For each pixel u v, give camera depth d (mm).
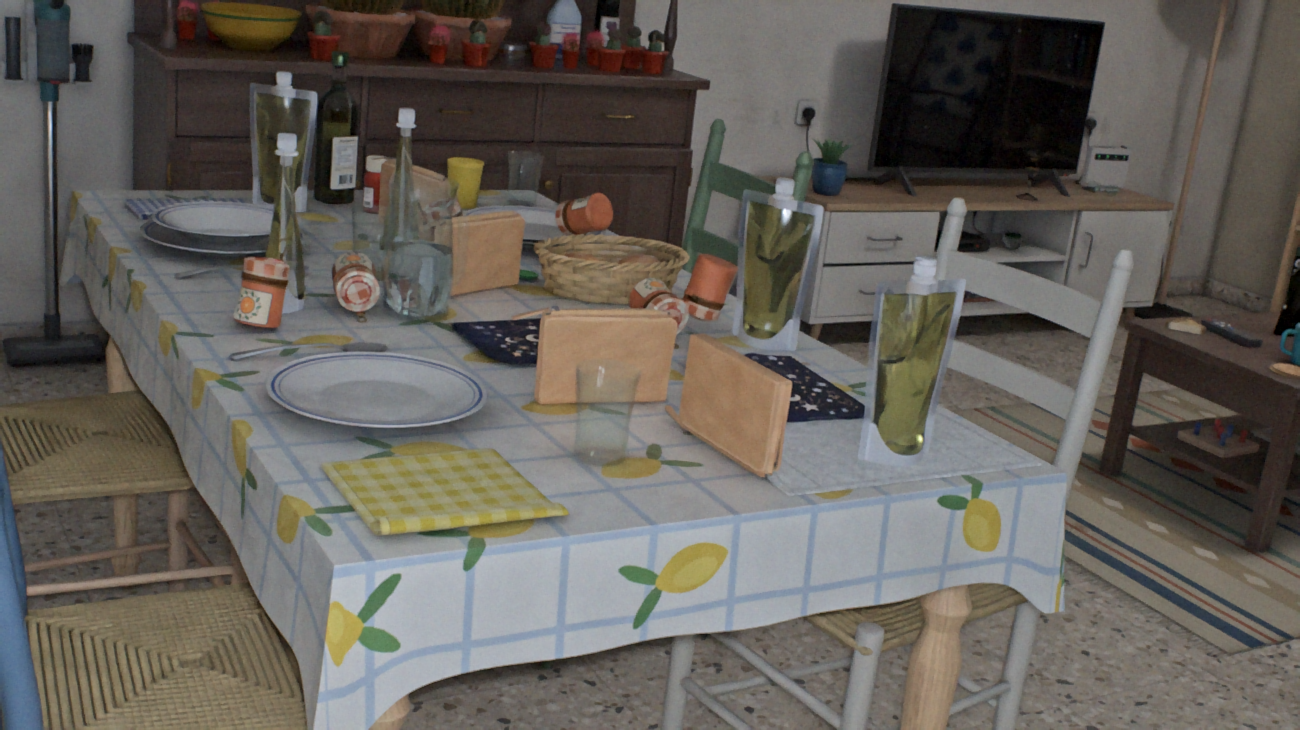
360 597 1347
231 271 2219
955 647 1856
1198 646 3052
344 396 1732
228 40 3723
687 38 4713
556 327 1773
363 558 1348
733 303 2359
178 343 1872
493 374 1890
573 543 1448
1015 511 1746
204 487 1739
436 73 3822
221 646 1759
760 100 4922
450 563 1385
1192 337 3785
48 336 3956
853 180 5123
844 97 5086
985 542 1739
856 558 1639
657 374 1844
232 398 1704
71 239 2603
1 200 3862
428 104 3880
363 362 1824
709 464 1670
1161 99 5843
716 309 2163
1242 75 6031
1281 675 2969
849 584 1644
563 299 2271
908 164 5026
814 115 5005
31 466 2196
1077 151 5394
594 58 4239
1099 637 3049
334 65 2668
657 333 1825
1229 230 6195
